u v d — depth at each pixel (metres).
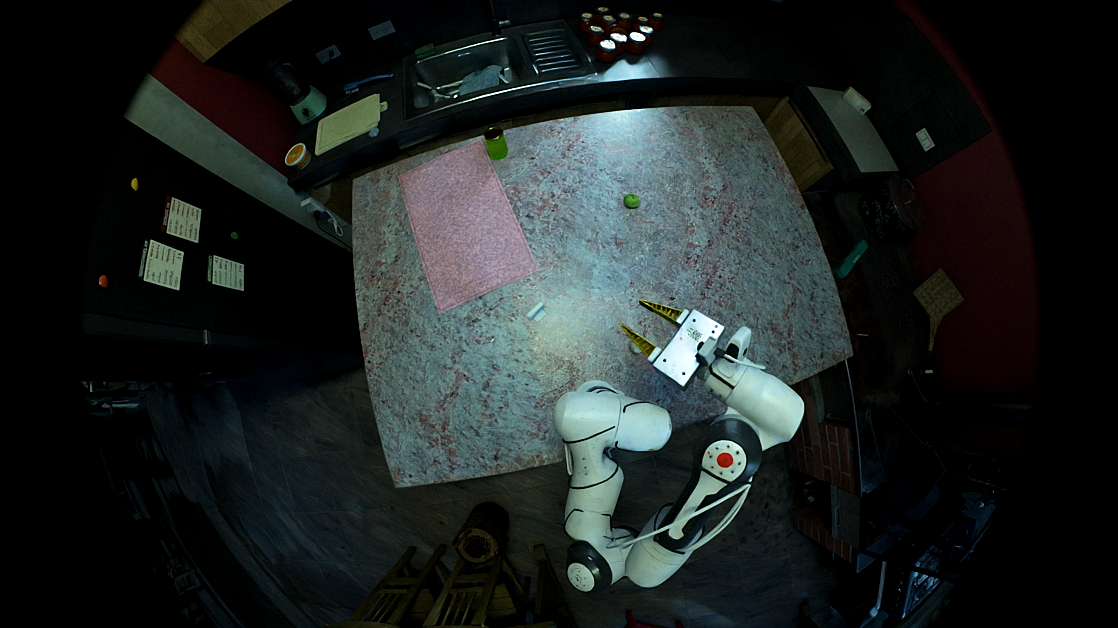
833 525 1.190
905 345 1.096
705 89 1.188
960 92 0.506
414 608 1.162
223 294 0.708
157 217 0.442
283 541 1.587
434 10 0.919
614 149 1.090
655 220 1.047
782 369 0.973
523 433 0.951
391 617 0.914
